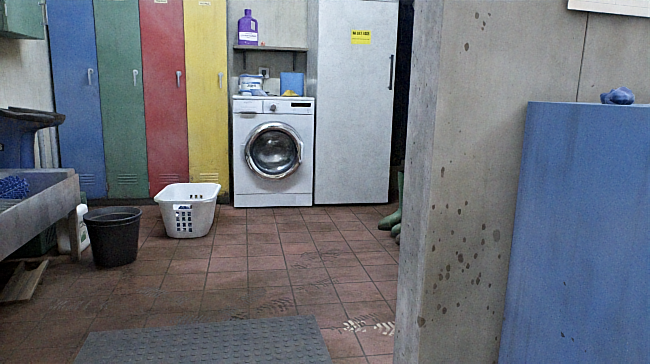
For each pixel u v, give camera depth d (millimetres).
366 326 1765
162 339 1630
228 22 3695
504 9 836
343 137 3443
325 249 2603
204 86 3326
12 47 2635
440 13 828
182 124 3353
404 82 3944
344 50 3311
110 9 3115
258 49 3615
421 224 928
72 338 1631
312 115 3369
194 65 3284
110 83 3211
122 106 3256
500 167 901
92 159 3294
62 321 1745
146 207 3399
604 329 697
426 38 892
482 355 987
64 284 2066
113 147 3302
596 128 709
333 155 3458
